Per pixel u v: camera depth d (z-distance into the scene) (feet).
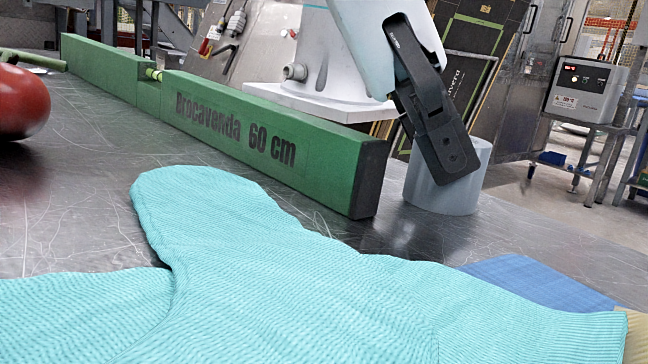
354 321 0.513
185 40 19.008
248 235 0.740
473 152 1.007
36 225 0.739
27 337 0.454
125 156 1.130
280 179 1.115
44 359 0.428
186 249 0.632
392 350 0.482
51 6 10.966
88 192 0.892
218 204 0.854
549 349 0.550
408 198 1.122
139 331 0.480
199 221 0.780
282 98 2.142
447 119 0.951
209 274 0.567
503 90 9.935
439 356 0.522
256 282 0.558
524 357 0.537
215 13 7.623
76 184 0.920
